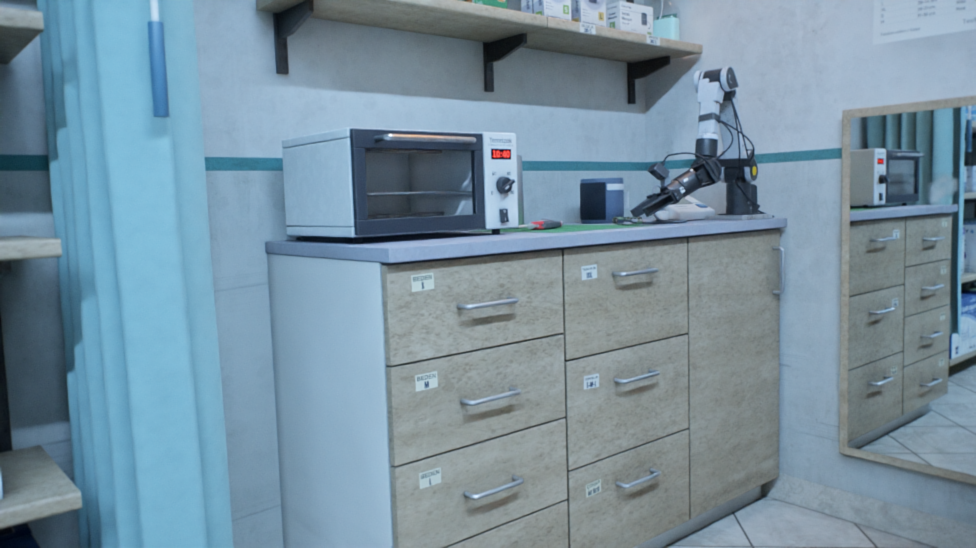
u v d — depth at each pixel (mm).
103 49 1140
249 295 1721
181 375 1219
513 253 1558
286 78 1753
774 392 2246
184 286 1216
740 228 2053
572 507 1706
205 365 1282
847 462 2148
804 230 2190
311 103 1796
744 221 2065
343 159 1472
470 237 1615
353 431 1497
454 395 1474
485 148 1650
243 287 1711
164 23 1212
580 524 1725
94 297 1271
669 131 2518
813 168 2155
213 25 1641
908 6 1931
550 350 1637
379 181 1818
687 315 1950
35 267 1447
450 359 1464
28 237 1268
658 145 2556
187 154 1247
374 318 1402
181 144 1236
